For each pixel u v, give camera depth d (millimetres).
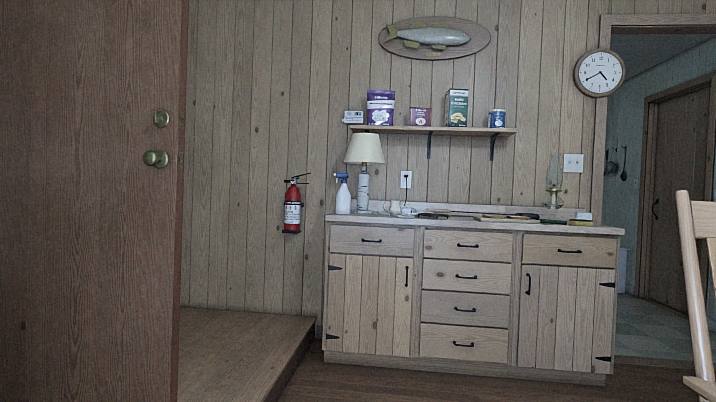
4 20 1492
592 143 2514
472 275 2166
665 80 3935
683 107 3784
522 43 2551
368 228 2224
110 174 1428
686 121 3736
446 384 2144
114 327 1434
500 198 2581
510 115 2566
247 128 2760
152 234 1405
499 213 2563
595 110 2502
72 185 1454
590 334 2104
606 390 2147
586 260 2100
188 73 2800
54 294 1473
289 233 2739
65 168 1458
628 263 4441
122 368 1431
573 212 2513
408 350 2210
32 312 1489
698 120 3584
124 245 1423
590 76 2479
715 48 3314
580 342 2110
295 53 2714
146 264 1410
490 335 2160
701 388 864
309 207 2721
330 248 2250
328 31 2687
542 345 2131
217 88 2779
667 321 3426
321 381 2124
